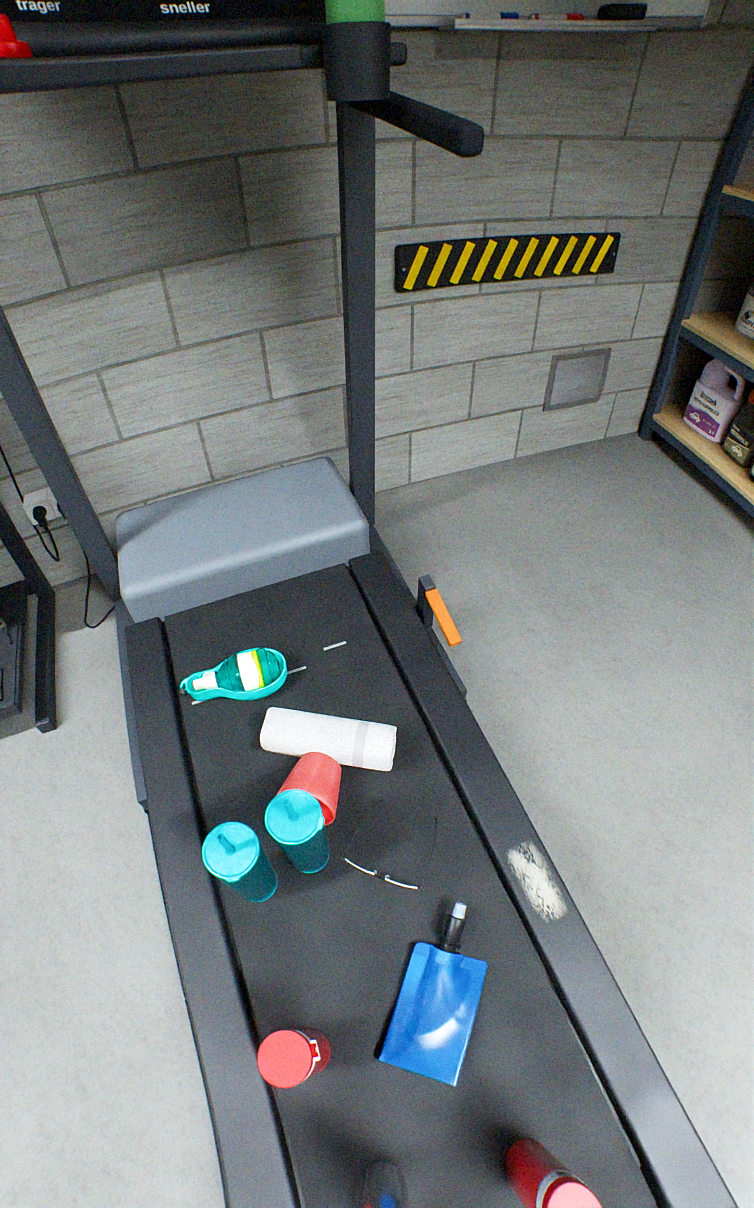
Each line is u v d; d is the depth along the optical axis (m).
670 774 1.161
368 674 1.180
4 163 0.839
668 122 1.182
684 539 1.639
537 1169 0.540
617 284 1.508
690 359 1.836
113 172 0.913
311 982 0.806
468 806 0.995
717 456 1.730
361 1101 0.694
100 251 1.008
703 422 1.782
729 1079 0.787
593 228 1.347
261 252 1.139
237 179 1.005
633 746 1.210
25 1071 0.817
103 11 0.557
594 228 1.348
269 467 1.579
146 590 1.250
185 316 1.183
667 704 1.275
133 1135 0.764
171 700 1.135
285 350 1.339
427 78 0.970
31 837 1.096
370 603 1.293
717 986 0.878
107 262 1.030
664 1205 0.612
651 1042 0.831
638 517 1.705
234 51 0.531
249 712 1.127
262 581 1.361
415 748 1.069
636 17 0.957
